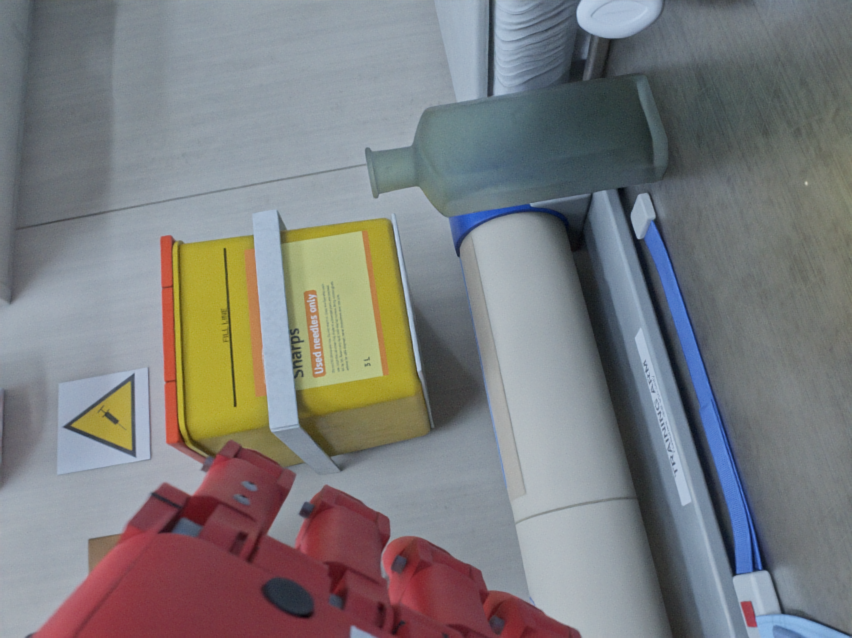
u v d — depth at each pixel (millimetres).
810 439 329
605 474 505
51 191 798
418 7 870
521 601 136
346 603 91
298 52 853
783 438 356
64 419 697
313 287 557
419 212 765
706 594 467
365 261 565
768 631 383
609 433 524
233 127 817
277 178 789
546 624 133
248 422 524
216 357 537
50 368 719
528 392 530
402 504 655
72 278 756
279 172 791
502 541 639
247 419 523
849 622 319
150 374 712
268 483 124
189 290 558
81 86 851
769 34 302
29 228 781
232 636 63
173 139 815
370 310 549
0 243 746
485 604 149
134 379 709
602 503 495
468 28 556
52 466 682
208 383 530
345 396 527
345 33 860
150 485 671
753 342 372
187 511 101
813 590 349
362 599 93
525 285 556
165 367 532
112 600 63
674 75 411
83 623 59
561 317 548
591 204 589
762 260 346
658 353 500
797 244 311
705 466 474
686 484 470
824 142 277
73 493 672
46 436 693
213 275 562
